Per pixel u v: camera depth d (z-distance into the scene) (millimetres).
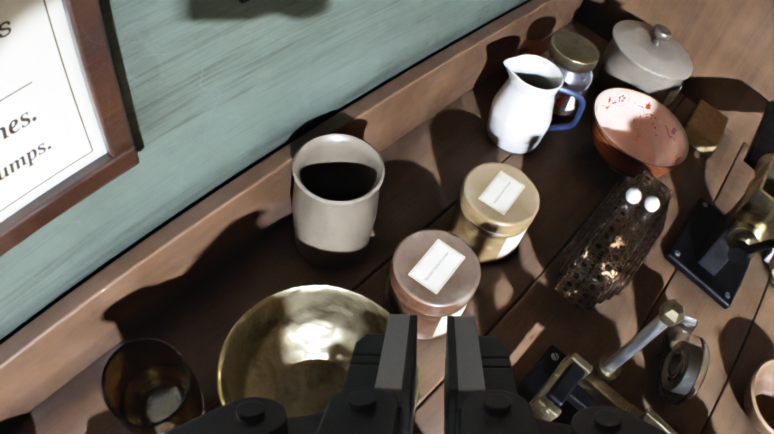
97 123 348
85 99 328
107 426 460
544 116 683
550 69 684
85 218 409
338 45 531
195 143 463
